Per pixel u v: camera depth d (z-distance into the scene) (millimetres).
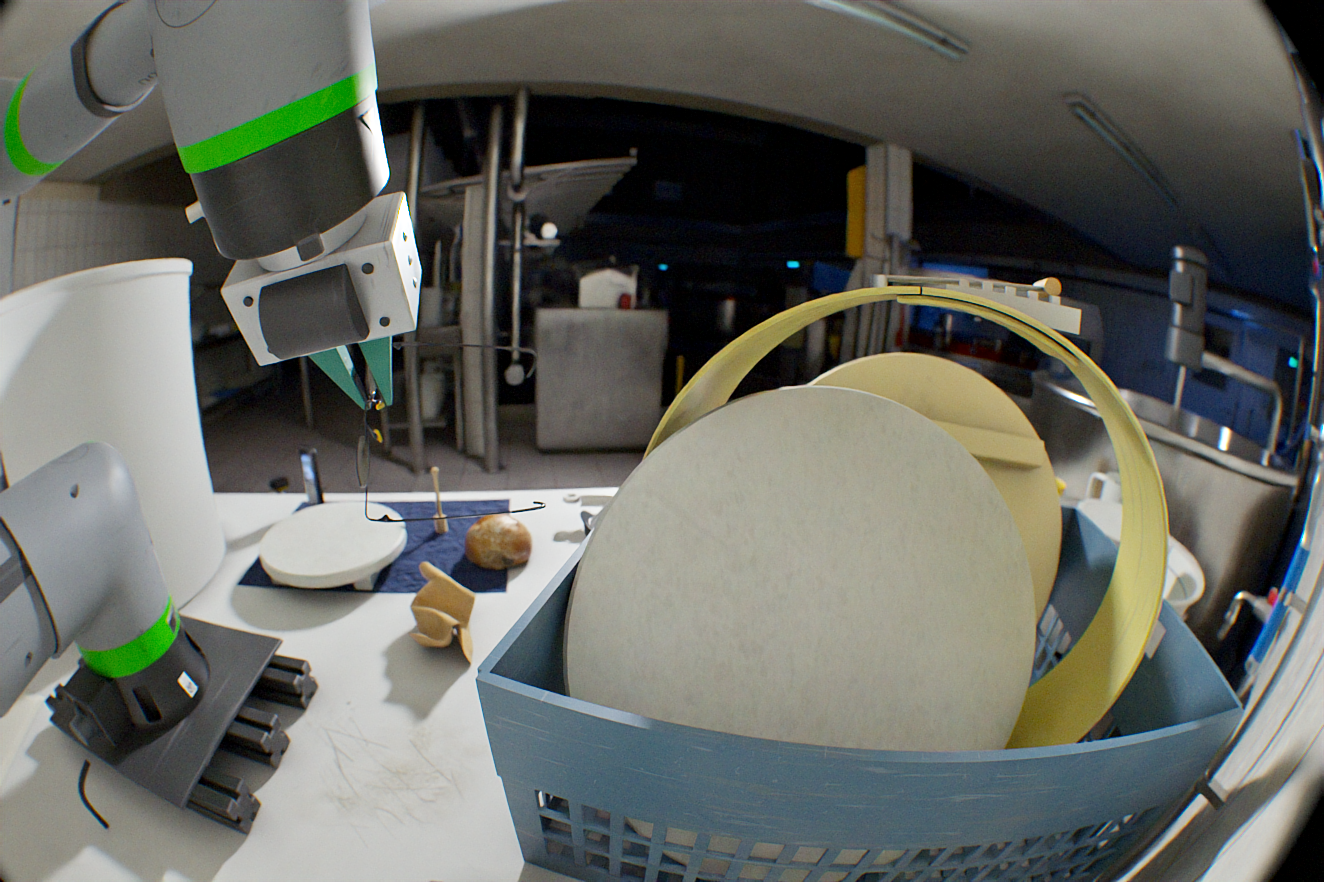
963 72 1447
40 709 203
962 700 292
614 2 1424
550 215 7046
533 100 9885
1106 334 4165
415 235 2729
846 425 362
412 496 924
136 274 371
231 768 298
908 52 1447
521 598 649
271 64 112
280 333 209
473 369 3362
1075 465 927
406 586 645
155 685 269
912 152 2791
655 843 238
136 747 228
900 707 292
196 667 330
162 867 158
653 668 301
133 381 402
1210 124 622
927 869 194
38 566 152
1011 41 1037
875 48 1502
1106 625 256
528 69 2103
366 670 480
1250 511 461
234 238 163
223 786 247
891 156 2755
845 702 294
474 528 714
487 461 3269
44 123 103
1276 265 1060
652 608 314
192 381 560
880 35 1377
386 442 3454
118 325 363
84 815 141
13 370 235
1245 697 254
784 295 12802
